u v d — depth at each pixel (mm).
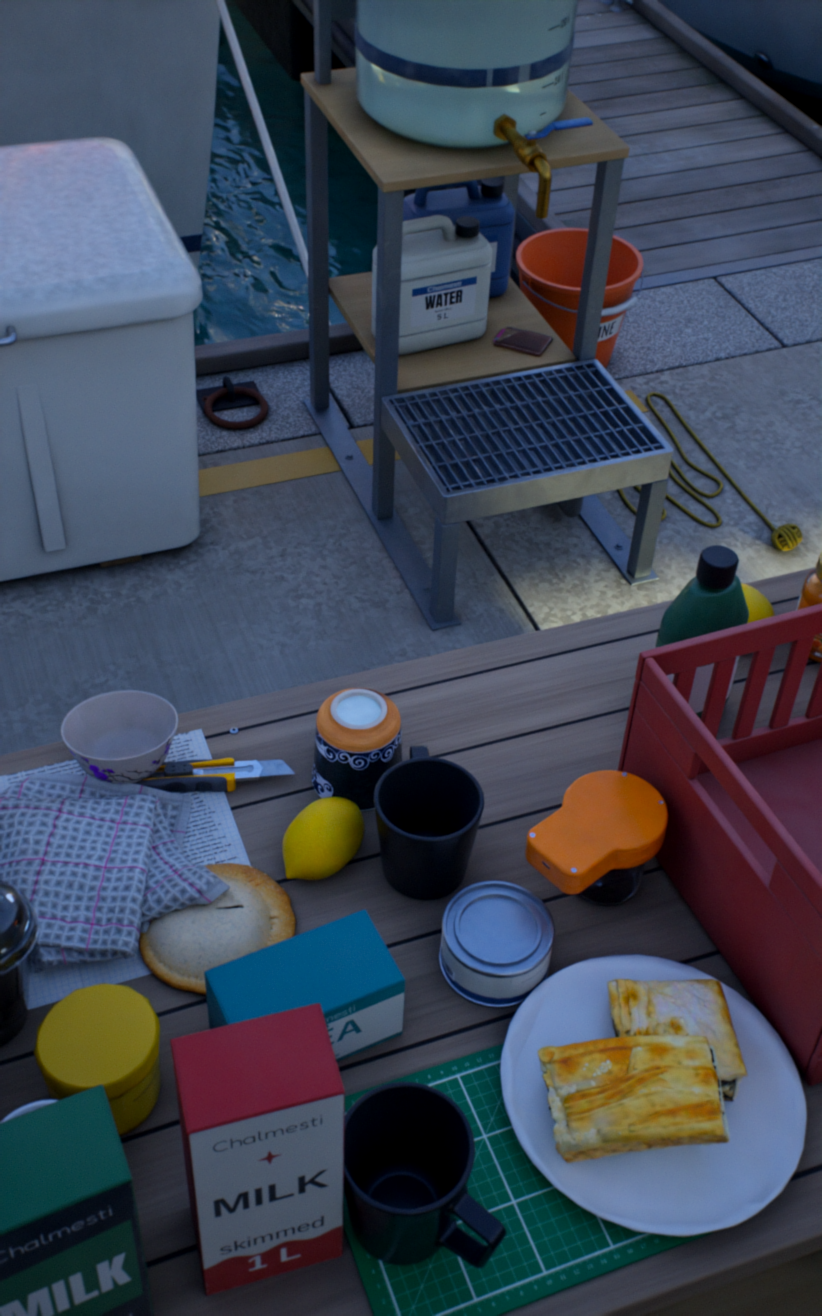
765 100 4439
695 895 1183
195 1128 835
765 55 5489
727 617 1275
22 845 1175
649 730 1188
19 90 3924
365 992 1055
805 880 1020
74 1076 996
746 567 2871
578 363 2843
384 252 2540
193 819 1259
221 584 2779
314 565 2831
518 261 3239
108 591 2752
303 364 3363
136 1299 901
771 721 1304
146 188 2650
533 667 1416
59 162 2695
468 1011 1128
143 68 3999
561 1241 999
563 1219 1010
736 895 1118
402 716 1360
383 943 1087
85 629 2672
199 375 3306
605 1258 992
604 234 2681
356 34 2541
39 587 2754
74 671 2590
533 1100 1065
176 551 2847
